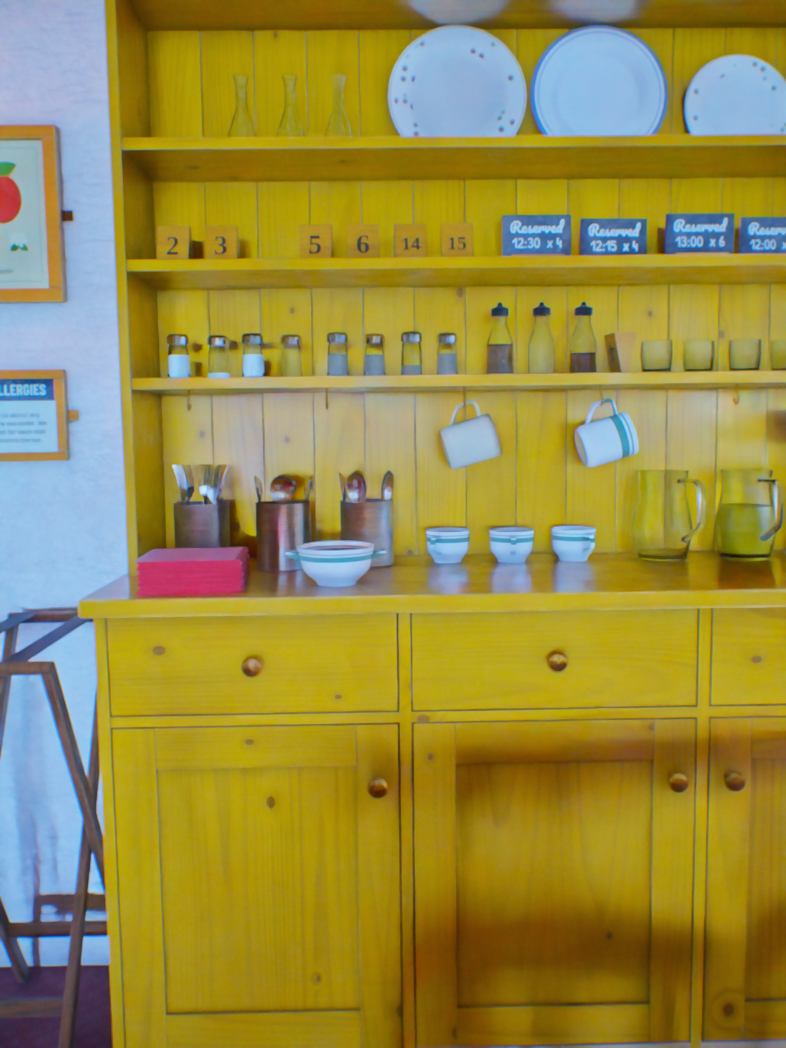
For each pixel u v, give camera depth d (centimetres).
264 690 151.9
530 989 158.9
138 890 155.0
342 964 157.8
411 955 157.0
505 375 169.1
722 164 177.9
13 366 191.0
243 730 152.6
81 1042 178.3
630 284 188.8
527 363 190.8
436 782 154.0
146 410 178.5
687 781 151.7
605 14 178.2
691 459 193.4
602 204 187.8
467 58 183.7
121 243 164.7
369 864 155.3
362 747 153.2
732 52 185.3
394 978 157.4
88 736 198.8
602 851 156.6
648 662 152.6
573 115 184.4
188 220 186.7
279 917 156.7
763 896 157.9
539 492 193.5
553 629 151.8
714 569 170.1
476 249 188.3
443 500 193.3
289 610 147.6
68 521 194.0
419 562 183.7
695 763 154.9
